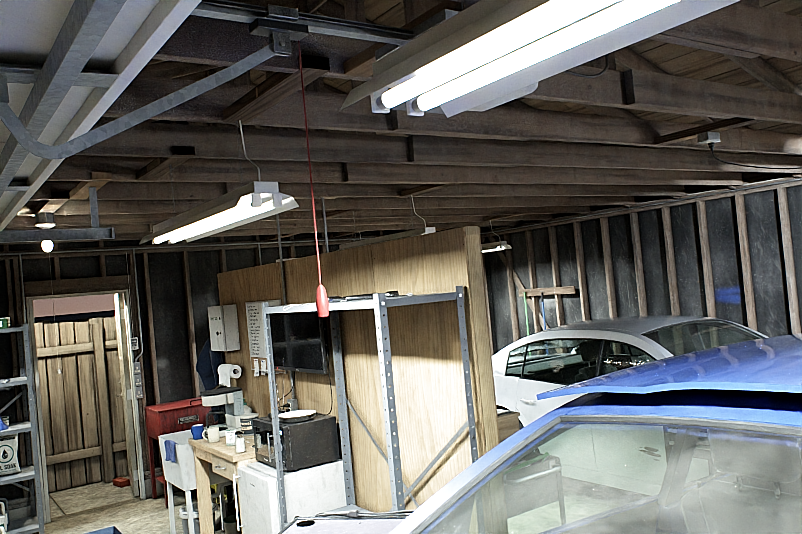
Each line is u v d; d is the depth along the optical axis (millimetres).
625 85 2886
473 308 3268
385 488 3968
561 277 8763
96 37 985
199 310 7483
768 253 6632
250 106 2385
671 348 7549
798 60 2449
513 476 3468
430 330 3527
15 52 1217
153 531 5928
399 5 4972
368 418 4071
